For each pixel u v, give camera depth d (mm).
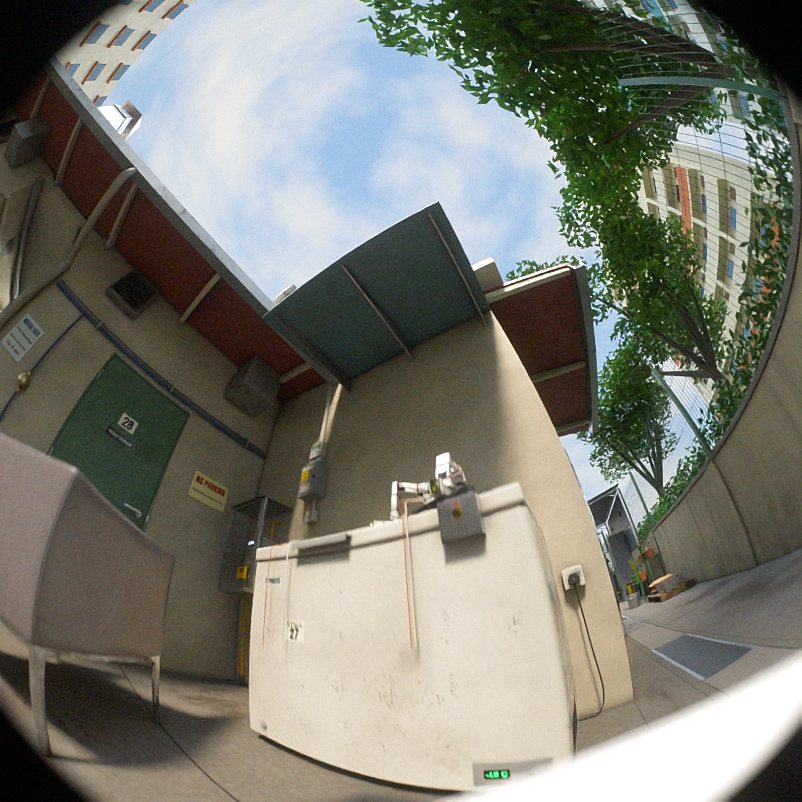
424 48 2120
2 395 513
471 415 1725
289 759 414
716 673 281
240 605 1743
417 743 388
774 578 502
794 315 456
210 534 1842
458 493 789
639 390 9752
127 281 1649
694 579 2131
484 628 531
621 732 317
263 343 2537
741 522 1228
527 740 304
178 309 2180
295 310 1971
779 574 481
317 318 2068
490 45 1711
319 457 2178
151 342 1859
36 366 792
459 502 726
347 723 480
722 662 313
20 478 227
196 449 2033
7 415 547
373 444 2023
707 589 1448
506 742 320
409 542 767
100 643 268
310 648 685
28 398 729
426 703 460
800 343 463
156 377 1818
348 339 2289
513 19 1182
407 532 758
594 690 599
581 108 2450
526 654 447
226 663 1346
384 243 1664
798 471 577
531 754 273
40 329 830
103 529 415
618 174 3536
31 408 747
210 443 2189
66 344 1066
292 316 2008
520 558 592
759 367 872
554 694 357
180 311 2201
